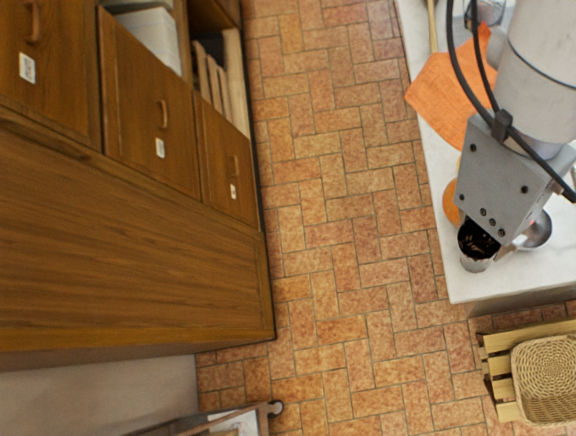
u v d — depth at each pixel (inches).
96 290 23.03
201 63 42.34
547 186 6.61
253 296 40.84
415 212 50.67
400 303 48.96
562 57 4.24
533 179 6.34
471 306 21.39
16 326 18.62
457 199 9.00
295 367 47.83
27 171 20.30
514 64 4.77
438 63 14.41
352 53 53.85
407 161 51.66
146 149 29.14
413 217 50.57
